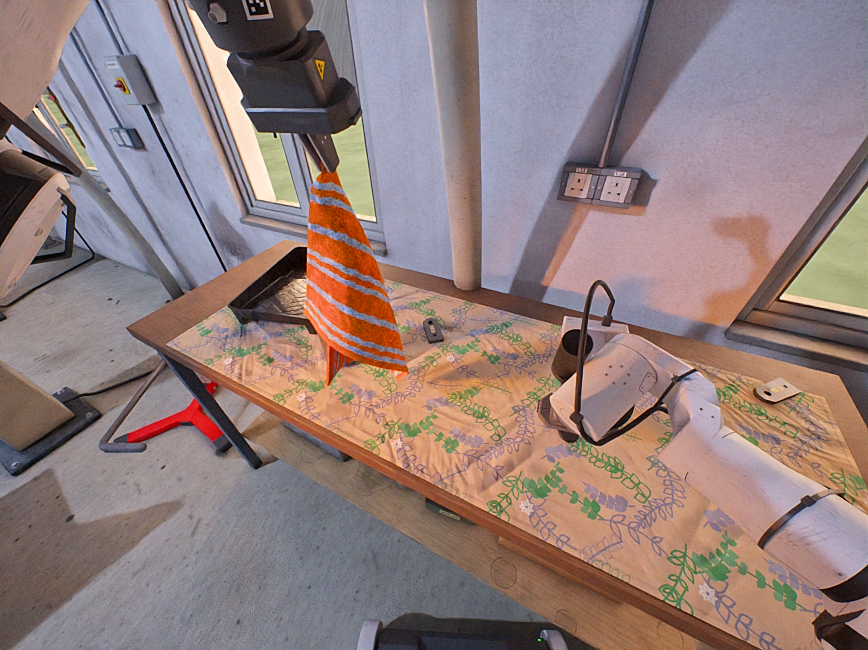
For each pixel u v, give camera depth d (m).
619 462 0.572
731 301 0.882
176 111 1.472
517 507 0.523
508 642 0.872
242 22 0.232
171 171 1.773
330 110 0.297
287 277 1.069
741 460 0.272
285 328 0.892
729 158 0.719
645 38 0.672
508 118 0.877
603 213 0.905
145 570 1.184
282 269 1.078
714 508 0.509
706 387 0.311
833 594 0.233
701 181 0.765
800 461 0.559
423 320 0.896
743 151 0.702
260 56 0.264
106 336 2.238
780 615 0.408
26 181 0.150
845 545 0.226
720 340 0.955
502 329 0.856
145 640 1.035
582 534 0.490
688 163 0.757
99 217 2.656
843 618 0.216
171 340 0.873
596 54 0.721
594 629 0.865
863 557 0.220
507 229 1.065
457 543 1.033
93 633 1.050
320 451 1.293
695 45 0.645
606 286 0.408
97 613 1.090
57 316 2.444
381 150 1.110
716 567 0.451
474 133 0.663
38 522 1.320
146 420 1.693
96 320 2.385
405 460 0.591
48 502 1.382
